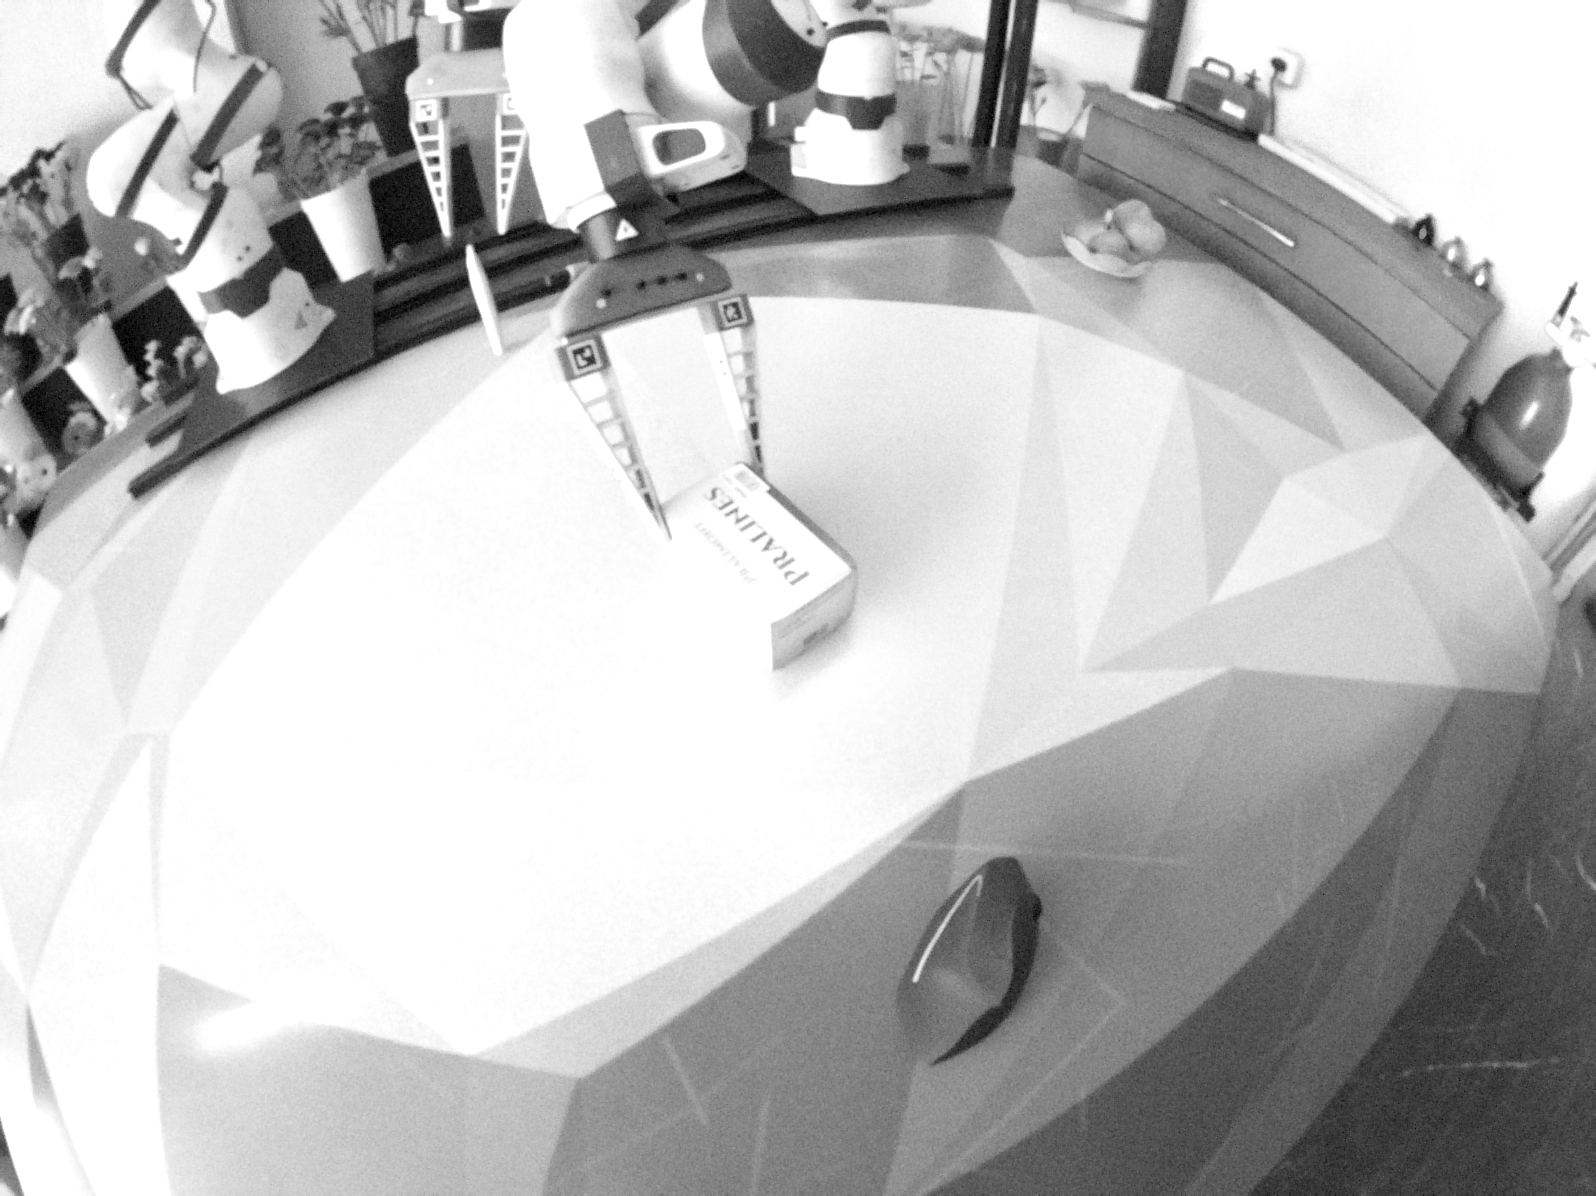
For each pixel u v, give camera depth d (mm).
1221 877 340
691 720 407
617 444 402
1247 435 587
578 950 323
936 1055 281
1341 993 282
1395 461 589
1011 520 506
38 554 495
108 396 1092
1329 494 543
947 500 517
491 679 420
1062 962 319
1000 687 421
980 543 492
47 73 489
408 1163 235
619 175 324
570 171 324
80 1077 189
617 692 417
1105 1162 246
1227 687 418
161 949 278
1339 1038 264
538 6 276
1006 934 270
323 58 1173
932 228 826
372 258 1401
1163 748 393
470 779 379
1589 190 399
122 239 1112
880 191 845
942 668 430
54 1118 149
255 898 316
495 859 350
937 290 716
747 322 433
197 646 426
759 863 356
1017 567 479
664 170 330
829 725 406
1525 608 461
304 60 1138
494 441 559
